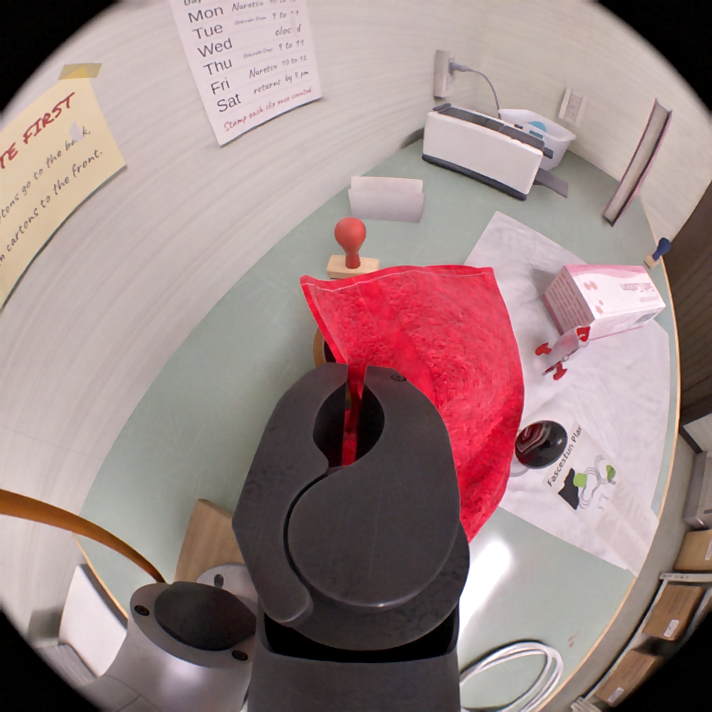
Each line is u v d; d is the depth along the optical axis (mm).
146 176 148
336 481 77
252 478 74
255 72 149
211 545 176
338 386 123
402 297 206
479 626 147
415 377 167
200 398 246
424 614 52
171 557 181
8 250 65
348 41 181
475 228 322
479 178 364
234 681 51
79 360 169
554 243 311
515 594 157
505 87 468
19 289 88
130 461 219
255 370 255
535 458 156
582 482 189
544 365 240
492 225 324
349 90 251
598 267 219
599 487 183
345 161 348
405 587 50
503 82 456
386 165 395
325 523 65
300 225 335
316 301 176
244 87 155
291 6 99
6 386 94
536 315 264
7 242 62
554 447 145
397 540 62
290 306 282
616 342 245
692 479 665
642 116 222
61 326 140
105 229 142
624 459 190
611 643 397
